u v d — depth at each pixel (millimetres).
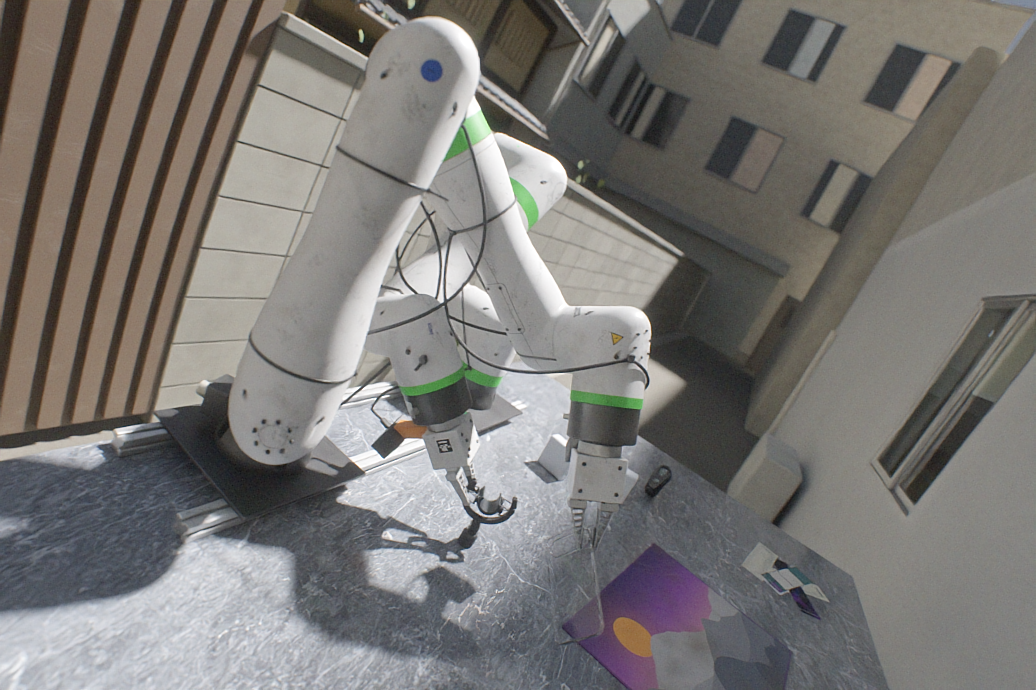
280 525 742
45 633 463
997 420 1628
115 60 1312
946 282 3010
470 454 842
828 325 6413
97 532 581
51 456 639
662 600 996
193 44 1427
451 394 802
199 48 1473
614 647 818
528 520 1059
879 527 1994
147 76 1373
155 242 1656
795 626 1118
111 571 548
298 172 1982
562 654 760
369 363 3081
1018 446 1445
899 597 1556
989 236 2720
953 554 1433
